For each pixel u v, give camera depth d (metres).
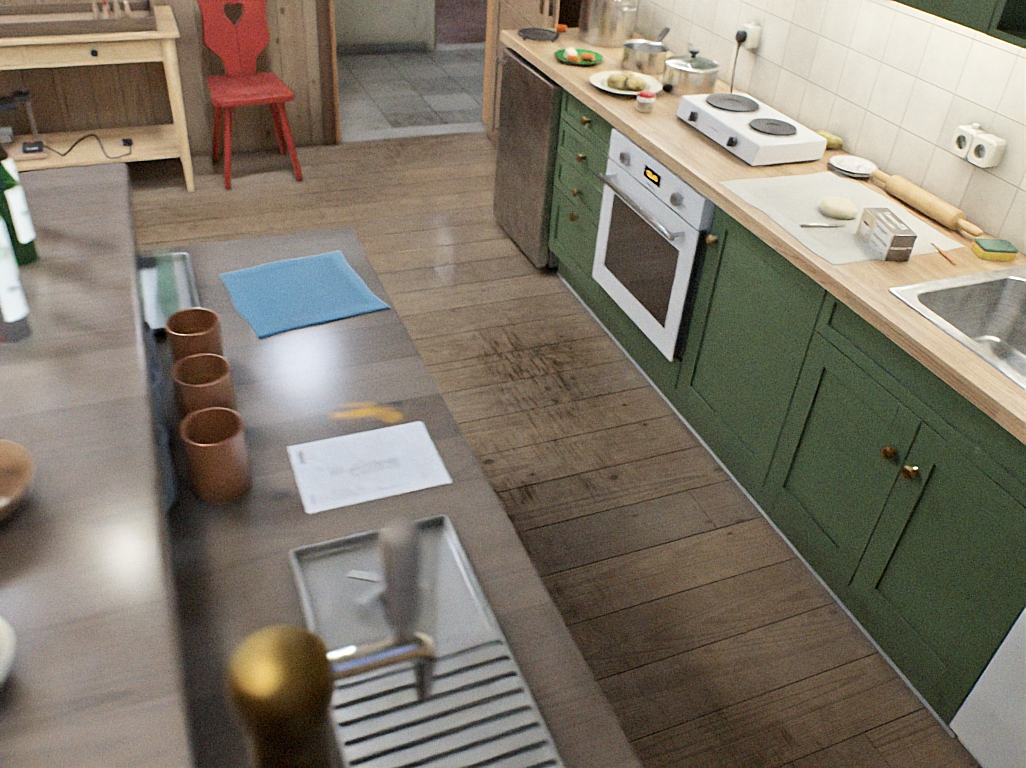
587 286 3.467
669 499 2.744
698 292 2.727
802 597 2.452
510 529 1.357
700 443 2.981
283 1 4.403
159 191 4.295
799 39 2.913
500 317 3.552
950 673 2.004
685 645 2.292
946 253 2.247
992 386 1.756
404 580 0.682
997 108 2.267
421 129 5.220
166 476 1.305
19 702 0.839
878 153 2.679
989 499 1.820
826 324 2.202
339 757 1.032
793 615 2.397
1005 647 1.828
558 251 3.670
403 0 6.292
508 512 2.649
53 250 1.557
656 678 2.203
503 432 2.957
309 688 0.689
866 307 2.006
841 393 2.205
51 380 1.252
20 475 1.052
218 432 1.377
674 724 2.099
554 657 1.169
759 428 2.562
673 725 2.097
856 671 2.258
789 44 2.962
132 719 0.834
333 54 4.660
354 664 0.731
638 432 3.007
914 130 2.534
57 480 1.089
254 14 4.291
